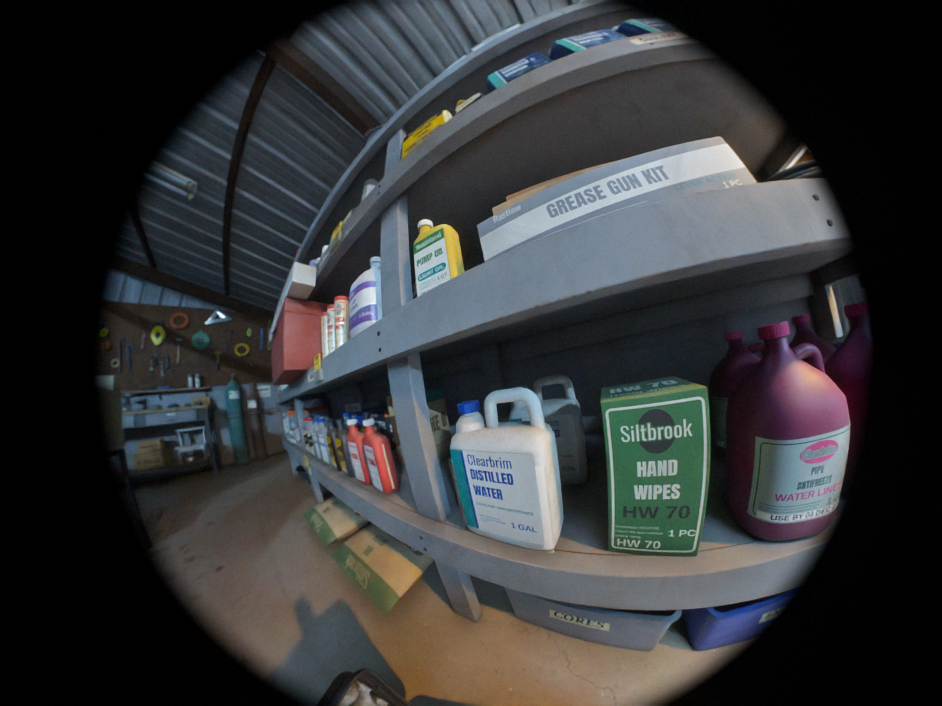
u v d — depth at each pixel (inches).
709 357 18.78
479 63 10.68
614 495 8.01
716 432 11.00
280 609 9.52
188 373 48.32
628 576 5.86
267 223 46.66
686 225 5.04
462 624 12.41
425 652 9.01
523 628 11.27
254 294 80.31
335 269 27.97
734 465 6.28
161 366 35.30
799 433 2.97
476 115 9.83
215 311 62.37
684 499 5.94
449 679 6.41
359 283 18.41
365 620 11.80
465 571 10.88
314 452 33.67
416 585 17.96
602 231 6.84
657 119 9.11
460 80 13.57
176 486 26.59
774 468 3.69
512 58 10.81
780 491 3.18
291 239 58.21
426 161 13.17
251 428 72.21
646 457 7.25
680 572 4.69
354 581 15.72
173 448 35.32
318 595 13.65
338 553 19.77
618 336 24.11
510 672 6.89
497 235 10.85
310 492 43.88
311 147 30.19
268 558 17.12
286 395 40.35
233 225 40.24
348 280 32.30
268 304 92.51
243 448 64.51
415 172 14.06
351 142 32.98
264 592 10.82
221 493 33.01
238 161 22.40
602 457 19.24
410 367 15.04
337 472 25.60
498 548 10.24
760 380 5.33
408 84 22.60
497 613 13.50
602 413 8.58
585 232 7.20
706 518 6.66
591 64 5.16
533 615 11.34
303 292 24.89
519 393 11.69
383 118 29.29
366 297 18.00
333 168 38.43
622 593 5.80
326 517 26.82
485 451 11.21
